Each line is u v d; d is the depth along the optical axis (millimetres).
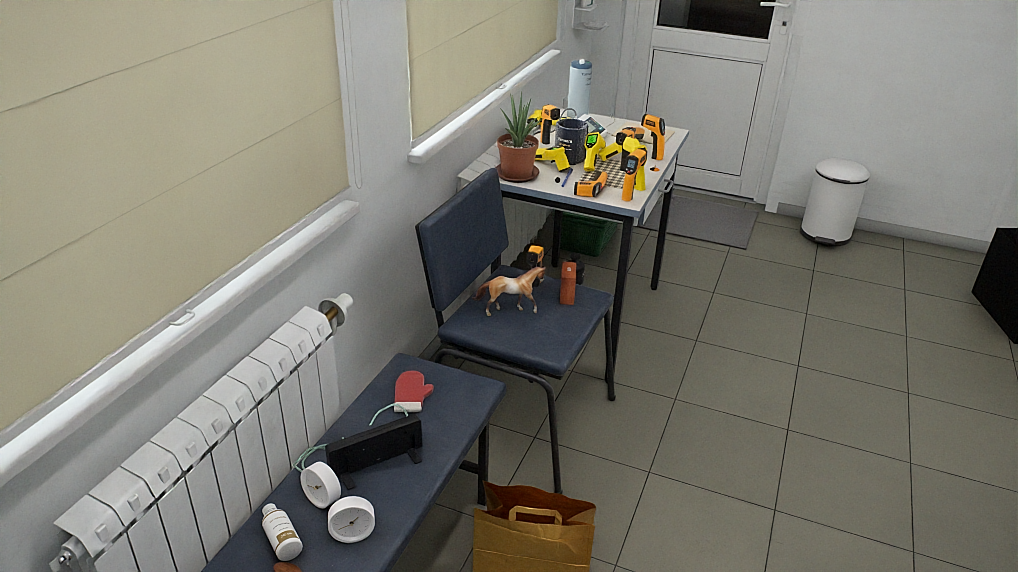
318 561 1710
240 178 1752
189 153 1591
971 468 2640
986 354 3194
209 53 1580
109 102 1383
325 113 2001
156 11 1435
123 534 1526
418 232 2256
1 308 1277
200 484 1711
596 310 2521
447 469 1957
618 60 4197
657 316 3348
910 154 3827
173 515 1650
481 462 2340
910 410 2882
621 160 2771
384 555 1729
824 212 3860
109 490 1527
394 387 2212
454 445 2025
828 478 2579
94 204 1403
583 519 2189
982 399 2950
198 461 1691
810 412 2854
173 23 1478
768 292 3540
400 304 2707
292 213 1966
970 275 3729
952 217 3897
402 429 1949
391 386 2216
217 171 1678
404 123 2439
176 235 1608
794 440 2727
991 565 2304
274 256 1934
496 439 2682
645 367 3047
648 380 2980
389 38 2242
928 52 3586
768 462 2632
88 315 1445
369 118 2240
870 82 3738
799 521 2421
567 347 2348
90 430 1536
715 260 3769
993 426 2823
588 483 2525
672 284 3571
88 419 1460
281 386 1921
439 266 2307
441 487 1926
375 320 2560
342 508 1710
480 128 3012
